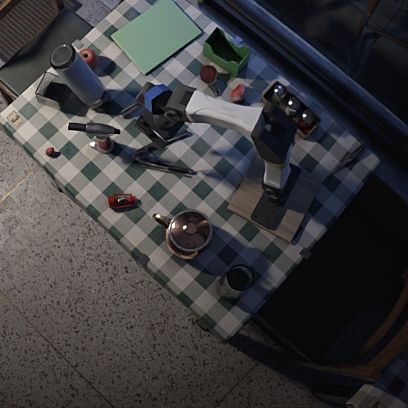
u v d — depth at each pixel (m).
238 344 2.233
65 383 2.249
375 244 2.318
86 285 2.412
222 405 2.136
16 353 2.322
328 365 1.686
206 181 1.780
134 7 2.054
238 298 1.623
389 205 2.159
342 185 1.717
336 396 1.794
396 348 1.417
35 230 2.534
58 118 1.920
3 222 2.564
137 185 1.801
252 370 2.180
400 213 2.127
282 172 1.499
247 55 1.844
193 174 1.794
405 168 1.943
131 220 1.759
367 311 2.207
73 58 1.725
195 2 2.315
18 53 2.371
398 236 2.261
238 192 1.741
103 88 1.869
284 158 1.383
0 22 2.971
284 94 1.783
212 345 2.245
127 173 1.820
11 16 2.978
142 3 2.057
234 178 1.772
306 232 1.675
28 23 2.950
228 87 1.895
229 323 1.597
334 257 1.902
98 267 2.438
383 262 2.280
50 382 2.257
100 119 1.903
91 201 1.797
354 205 2.401
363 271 1.865
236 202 1.729
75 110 1.925
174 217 1.627
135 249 1.721
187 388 2.184
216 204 1.747
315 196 1.715
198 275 1.667
